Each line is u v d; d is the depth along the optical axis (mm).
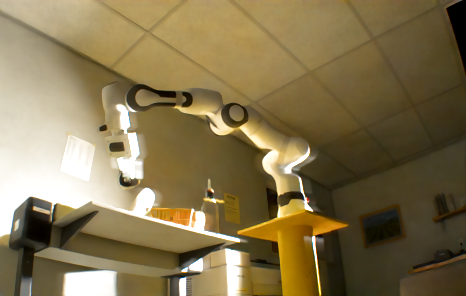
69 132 2145
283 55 2600
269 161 1547
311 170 4488
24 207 1130
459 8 2089
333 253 4493
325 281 4051
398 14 2209
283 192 1420
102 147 2322
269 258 3339
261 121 1464
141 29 2282
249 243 3187
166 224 1164
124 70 2645
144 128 2703
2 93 1828
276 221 1253
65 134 2119
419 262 3832
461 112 3373
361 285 4267
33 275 1616
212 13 2210
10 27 1991
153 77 2747
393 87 2978
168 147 2837
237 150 3603
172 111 3039
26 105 1947
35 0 1928
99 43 2361
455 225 3662
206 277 2036
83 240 1235
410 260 3927
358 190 4820
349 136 3748
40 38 2178
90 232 1239
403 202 4277
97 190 2168
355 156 4198
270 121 3414
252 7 2179
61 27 2175
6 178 1695
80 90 2333
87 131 2268
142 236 1292
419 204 4106
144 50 2471
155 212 2481
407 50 2541
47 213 1157
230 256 2016
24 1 1915
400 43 2473
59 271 1750
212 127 1462
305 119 3410
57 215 1193
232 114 1346
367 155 4193
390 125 3574
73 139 2153
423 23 2268
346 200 4901
